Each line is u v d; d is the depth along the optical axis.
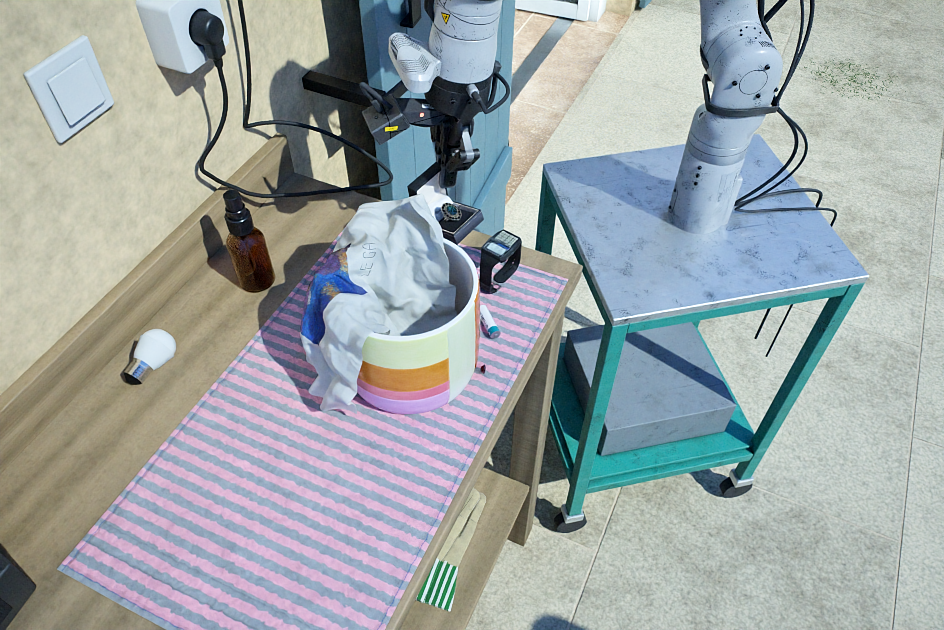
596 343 1.648
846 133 2.677
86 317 0.902
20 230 0.793
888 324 2.107
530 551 1.676
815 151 2.609
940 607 1.601
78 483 0.838
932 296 2.175
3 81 0.721
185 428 0.883
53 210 0.823
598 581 1.633
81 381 0.913
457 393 0.888
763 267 1.204
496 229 2.227
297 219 1.119
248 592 0.759
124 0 0.817
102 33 0.806
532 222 2.369
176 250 0.993
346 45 1.252
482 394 0.916
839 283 1.191
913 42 3.077
